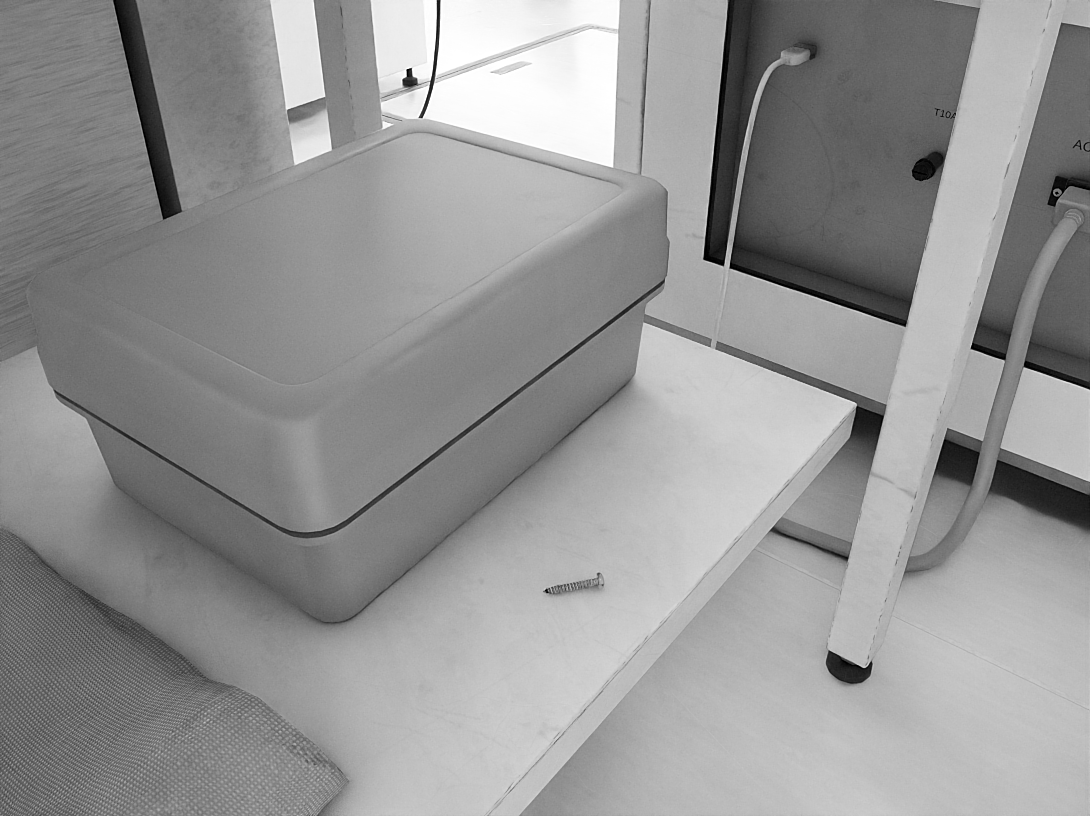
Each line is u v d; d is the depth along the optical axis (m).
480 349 0.408
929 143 0.717
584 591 0.434
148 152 0.699
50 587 0.421
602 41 1.955
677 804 0.588
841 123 0.753
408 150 0.547
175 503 0.444
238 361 0.370
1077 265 0.690
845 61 0.728
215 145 0.704
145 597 0.430
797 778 0.602
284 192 0.500
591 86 1.716
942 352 0.506
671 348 0.598
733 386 0.565
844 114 0.748
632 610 0.425
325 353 0.375
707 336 0.883
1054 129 0.658
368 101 0.717
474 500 0.464
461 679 0.394
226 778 0.326
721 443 0.521
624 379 0.553
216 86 0.686
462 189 0.502
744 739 0.626
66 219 0.636
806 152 0.783
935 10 0.671
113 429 0.421
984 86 0.432
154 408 0.388
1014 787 0.594
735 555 0.469
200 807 0.316
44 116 0.599
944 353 0.505
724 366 0.582
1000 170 0.445
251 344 0.380
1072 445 0.713
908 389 0.528
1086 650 0.683
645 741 0.625
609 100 1.654
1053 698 0.649
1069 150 0.658
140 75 0.659
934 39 0.680
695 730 0.632
